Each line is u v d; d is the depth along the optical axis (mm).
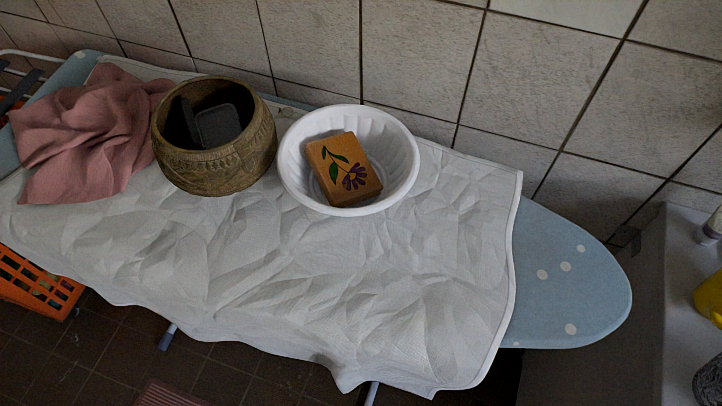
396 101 722
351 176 596
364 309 551
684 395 552
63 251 606
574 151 681
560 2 504
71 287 1359
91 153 660
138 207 637
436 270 584
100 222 618
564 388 905
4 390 1333
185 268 580
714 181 634
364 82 712
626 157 655
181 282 575
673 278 630
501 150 732
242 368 1365
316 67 720
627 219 765
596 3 491
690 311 606
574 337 541
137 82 747
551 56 564
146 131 698
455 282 574
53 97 748
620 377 690
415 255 596
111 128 701
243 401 1317
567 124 642
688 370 567
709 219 627
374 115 625
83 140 682
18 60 1019
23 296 1170
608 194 731
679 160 626
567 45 544
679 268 638
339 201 576
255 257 595
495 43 576
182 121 655
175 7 715
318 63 711
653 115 581
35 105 740
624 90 567
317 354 641
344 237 610
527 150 712
